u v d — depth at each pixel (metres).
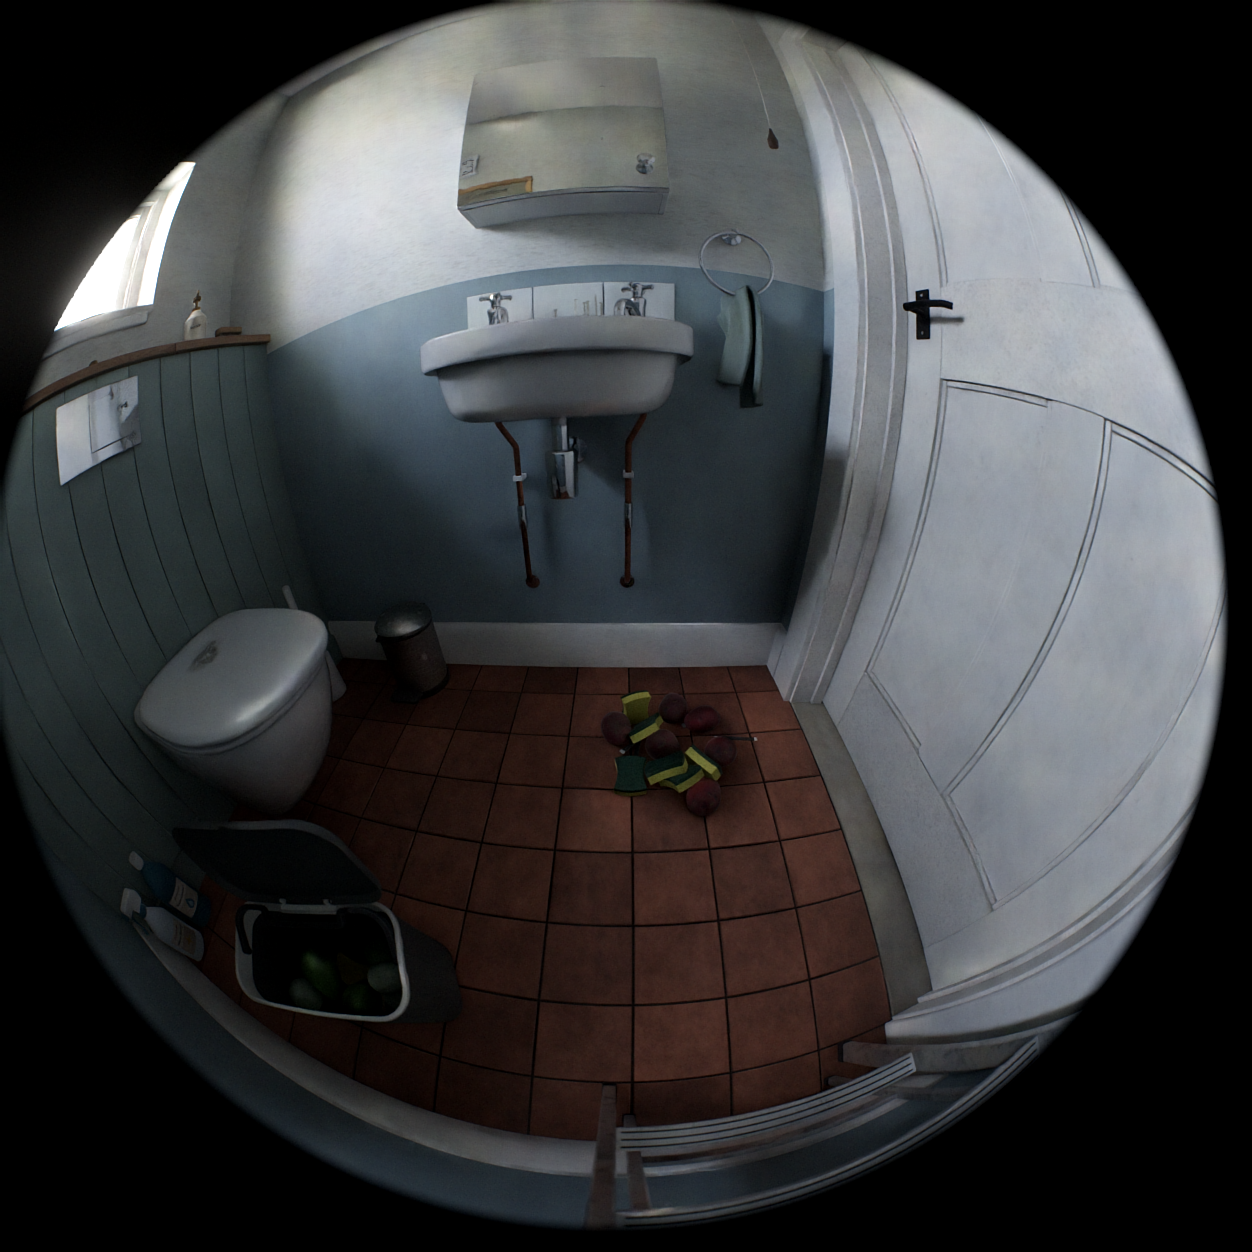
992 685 0.378
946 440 0.456
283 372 0.661
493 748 0.866
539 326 0.416
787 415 0.754
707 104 0.280
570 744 0.883
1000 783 0.328
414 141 0.322
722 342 0.678
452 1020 0.332
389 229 0.491
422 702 0.992
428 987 0.295
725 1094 0.213
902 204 0.268
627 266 0.593
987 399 0.330
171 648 0.462
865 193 0.295
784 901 0.520
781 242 0.522
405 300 0.611
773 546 0.933
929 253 0.292
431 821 0.681
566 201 0.455
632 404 0.513
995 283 0.193
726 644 1.078
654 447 0.816
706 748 0.798
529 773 0.807
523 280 0.609
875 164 0.227
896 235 0.332
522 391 0.487
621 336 0.427
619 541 0.942
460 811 0.710
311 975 0.252
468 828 0.677
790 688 0.953
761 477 0.840
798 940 0.447
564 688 1.054
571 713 0.976
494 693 1.034
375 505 0.891
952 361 0.371
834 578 0.767
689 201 0.487
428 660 0.972
